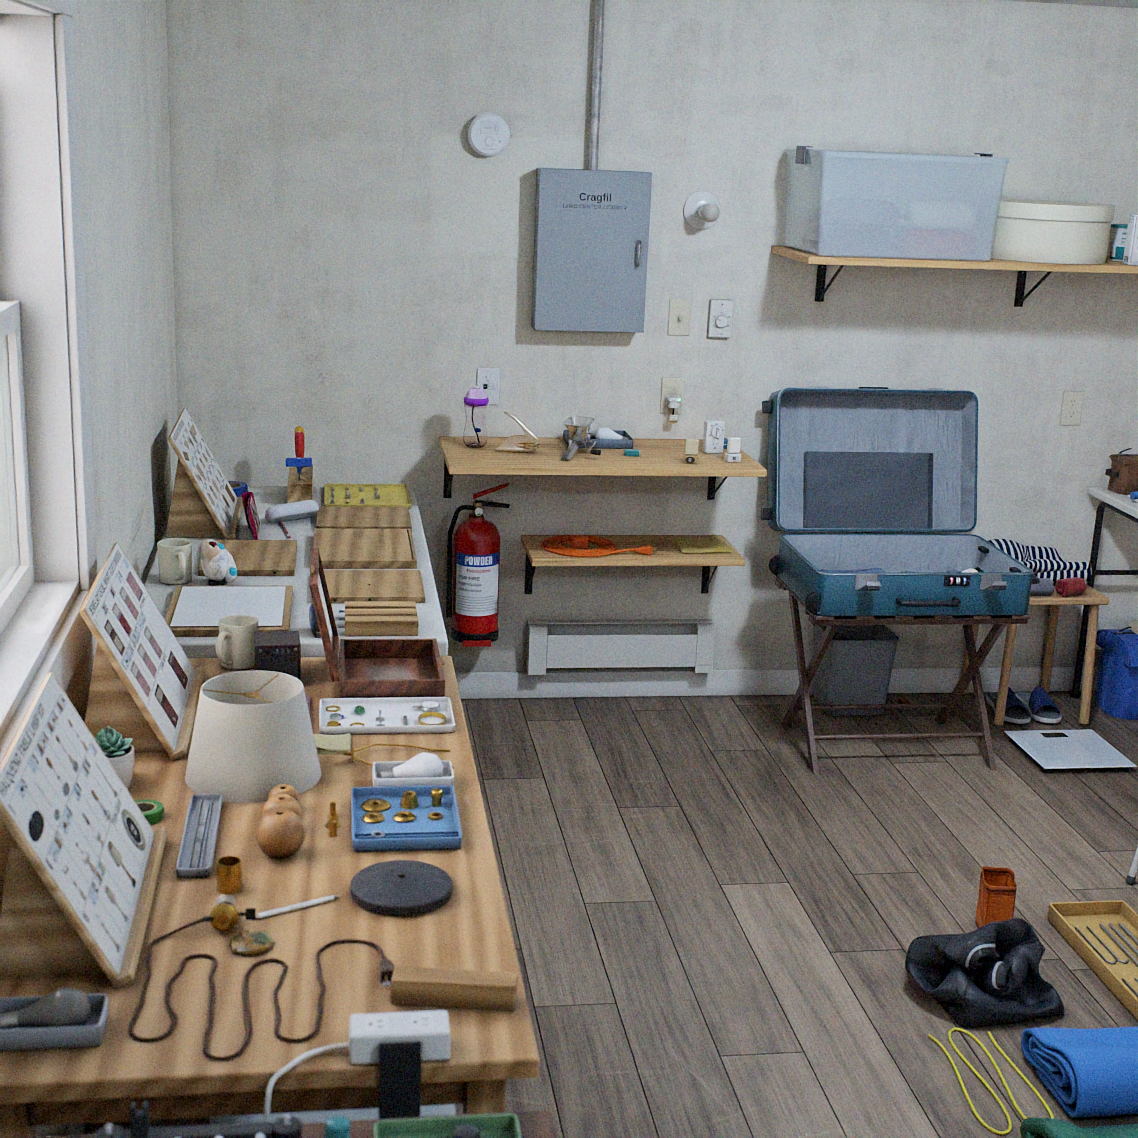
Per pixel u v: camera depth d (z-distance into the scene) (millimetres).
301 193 4666
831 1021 3379
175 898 2262
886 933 3762
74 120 2771
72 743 2277
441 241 4764
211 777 2592
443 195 4727
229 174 4622
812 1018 3387
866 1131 3010
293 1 4517
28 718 2160
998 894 3710
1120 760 4820
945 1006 3446
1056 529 5323
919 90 4847
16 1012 1904
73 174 2760
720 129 4792
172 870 2345
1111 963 3651
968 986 3379
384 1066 1877
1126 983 3564
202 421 4808
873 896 3943
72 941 2042
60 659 2627
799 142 4838
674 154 4793
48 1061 1865
